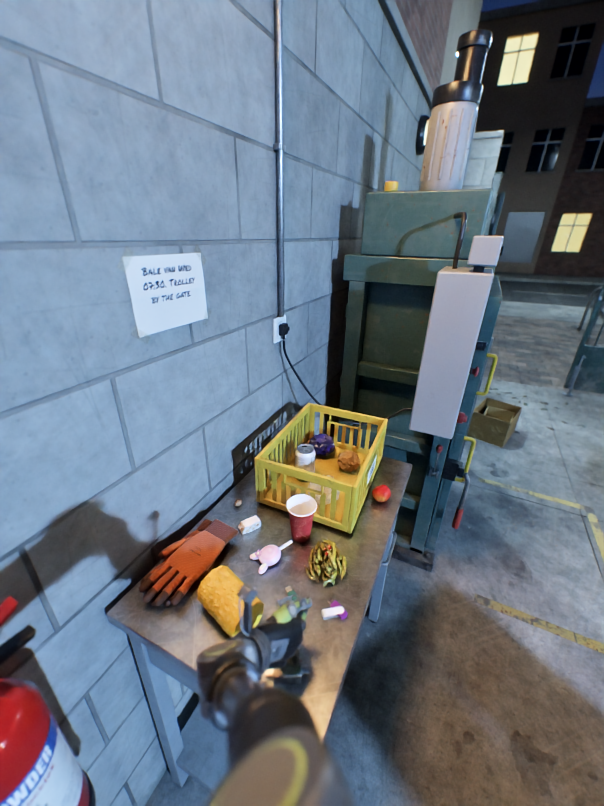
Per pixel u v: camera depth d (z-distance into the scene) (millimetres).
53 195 526
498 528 2152
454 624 1623
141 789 1071
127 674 900
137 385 731
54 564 652
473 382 1466
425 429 1332
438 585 1796
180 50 666
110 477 720
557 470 2697
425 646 1535
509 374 4524
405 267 1370
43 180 511
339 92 1268
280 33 883
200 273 824
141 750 1027
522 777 1182
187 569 813
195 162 748
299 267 1268
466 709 1341
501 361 4979
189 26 673
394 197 1313
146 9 594
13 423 541
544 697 1383
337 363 1899
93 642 776
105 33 546
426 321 1478
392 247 1381
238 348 1028
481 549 2007
